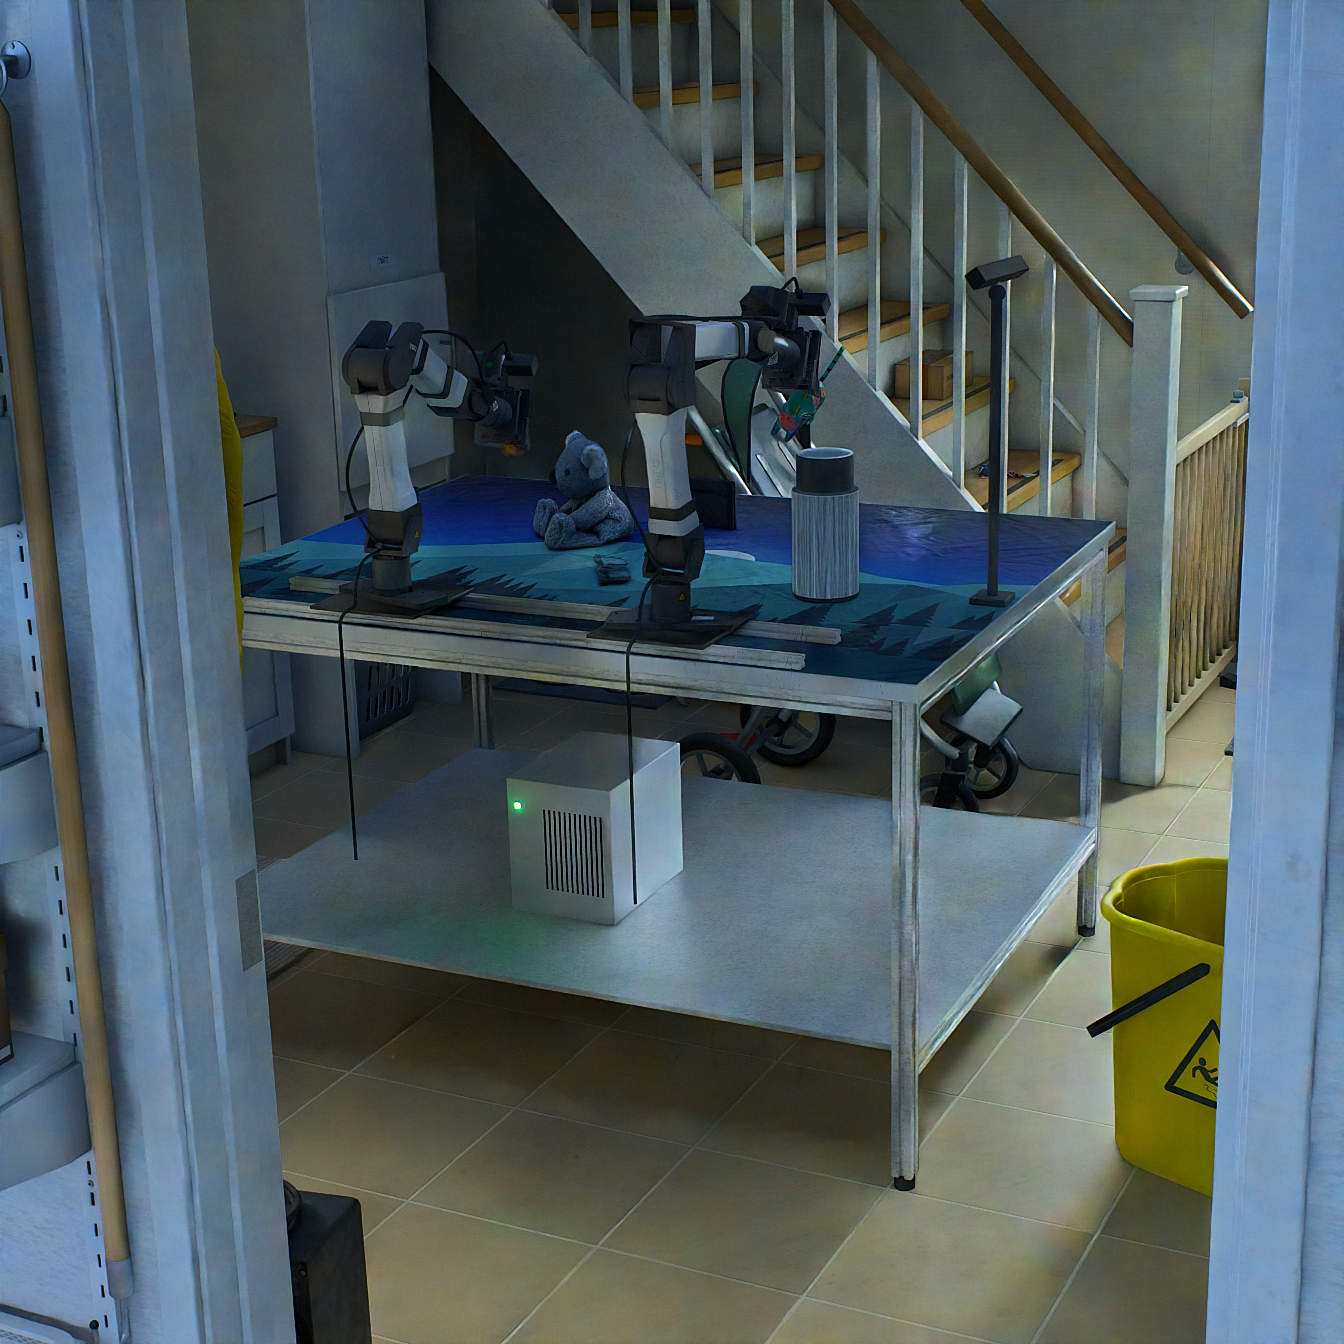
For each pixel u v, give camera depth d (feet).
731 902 13.272
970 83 19.596
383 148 17.736
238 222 17.410
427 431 18.614
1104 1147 11.887
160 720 6.302
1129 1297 10.524
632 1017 13.551
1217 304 19.160
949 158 19.856
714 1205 11.421
